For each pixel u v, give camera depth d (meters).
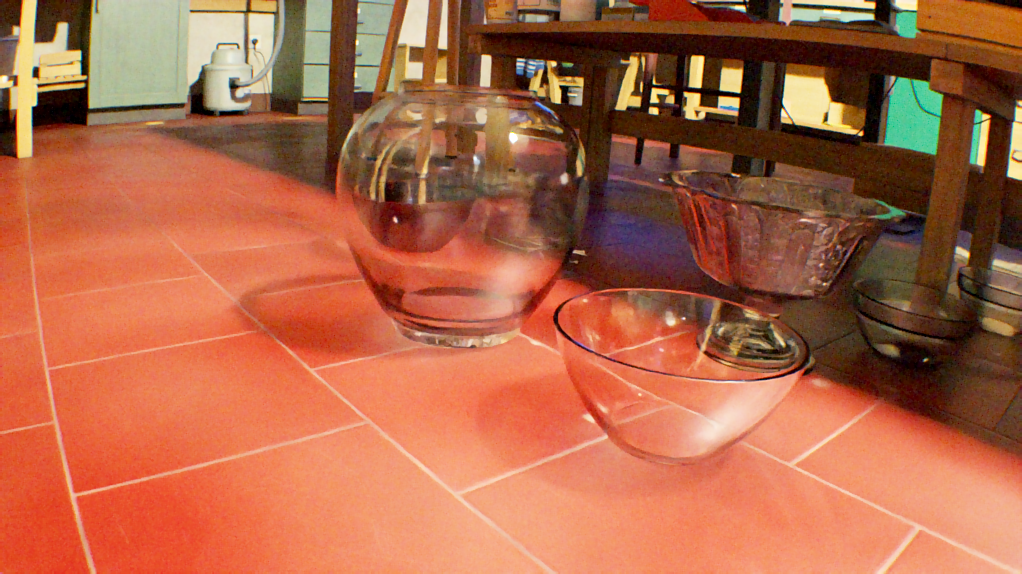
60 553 0.292
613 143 2.890
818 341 0.672
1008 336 0.730
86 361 0.508
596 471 0.420
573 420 0.484
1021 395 0.555
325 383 0.513
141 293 0.677
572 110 1.727
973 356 0.654
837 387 0.562
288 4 3.616
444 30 4.566
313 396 0.491
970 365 0.627
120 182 1.346
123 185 1.311
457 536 0.350
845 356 0.635
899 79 2.739
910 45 0.703
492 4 1.315
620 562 0.336
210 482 0.374
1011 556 0.324
